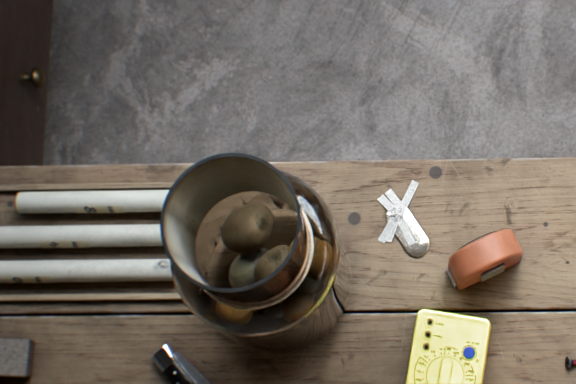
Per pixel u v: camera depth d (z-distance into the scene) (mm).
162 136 2103
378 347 1149
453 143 2070
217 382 1151
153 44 2138
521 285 1153
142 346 1162
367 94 2097
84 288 1177
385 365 1145
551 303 1148
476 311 1168
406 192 1176
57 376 1161
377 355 1147
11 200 1199
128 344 1163
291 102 2102
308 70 2112
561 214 1164
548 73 2086
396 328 1151
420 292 1157
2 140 1825
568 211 1164
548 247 1158
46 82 2006
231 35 2133
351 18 2126
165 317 1166
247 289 860
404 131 2080
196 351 1158
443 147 2070
